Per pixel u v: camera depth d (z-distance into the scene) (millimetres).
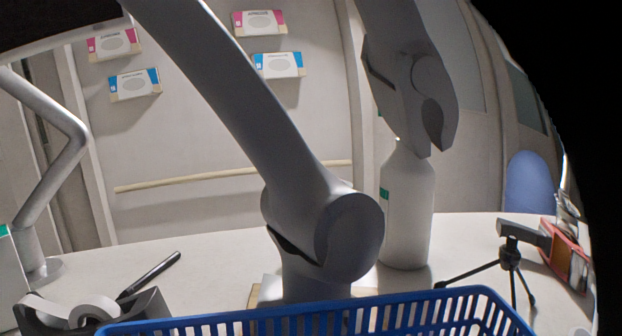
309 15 1345
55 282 586
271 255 516
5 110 1672
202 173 1821
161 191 1959
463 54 1170
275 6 1354
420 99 246
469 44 1103
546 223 319
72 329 376
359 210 234
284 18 1381
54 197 1953
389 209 390
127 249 644
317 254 254
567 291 272
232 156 1809
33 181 1867
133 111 1746
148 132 1796
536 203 1130
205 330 395
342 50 1411
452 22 1064
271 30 1374
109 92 1703
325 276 262
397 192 370
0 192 1916
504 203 1529
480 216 508
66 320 400
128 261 597
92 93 1714
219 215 1990
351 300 231
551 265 321
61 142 1832
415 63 220
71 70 1555
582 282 238
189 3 190
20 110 1671
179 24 197
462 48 1148
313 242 250
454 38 1132
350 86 1477
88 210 2023
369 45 259
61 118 494
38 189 540
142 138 1817
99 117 1779
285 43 1453
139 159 1879
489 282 345
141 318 327
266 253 525
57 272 595
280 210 282
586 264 218
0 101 1647
